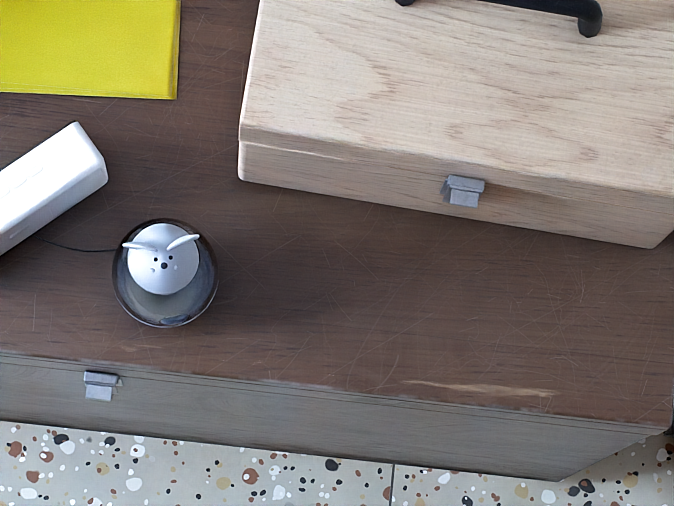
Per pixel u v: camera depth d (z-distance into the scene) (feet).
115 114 4.465
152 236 4.069
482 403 4.388
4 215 4.207
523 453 5.182
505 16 4.049
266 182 4.425
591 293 4.451
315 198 4.455
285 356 4.381
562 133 4.008
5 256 4.387
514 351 4.415
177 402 4.884
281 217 4.442
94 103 4.467
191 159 4.455
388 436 5.123
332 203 4.455
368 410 4.655
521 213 4.334
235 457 5.773
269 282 4.412
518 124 4.006
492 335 4.419
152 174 4.443
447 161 4.008
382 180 4.243
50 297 4.375
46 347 4.353
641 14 4.067
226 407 4.880
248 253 4.421
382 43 4.022
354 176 4.247
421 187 4.249
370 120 3.989
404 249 4.445
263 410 4.862
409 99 4.002
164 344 4.370
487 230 4.465
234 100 4.488
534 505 5.799
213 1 4.531
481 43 4.034
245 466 5.770
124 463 5.750
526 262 4.456
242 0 4.535
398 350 4.399
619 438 4.680
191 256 4.089
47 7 4.486
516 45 4.038
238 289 4.404
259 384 4.420
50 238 4.401
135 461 5.753
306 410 4.775
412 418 4.715
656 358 4.431
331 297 4.413
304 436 5.323
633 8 4.069
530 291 4.444
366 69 4.009
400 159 4.050
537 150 3.997
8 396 5.130
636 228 4.303
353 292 4.419
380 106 3.995
